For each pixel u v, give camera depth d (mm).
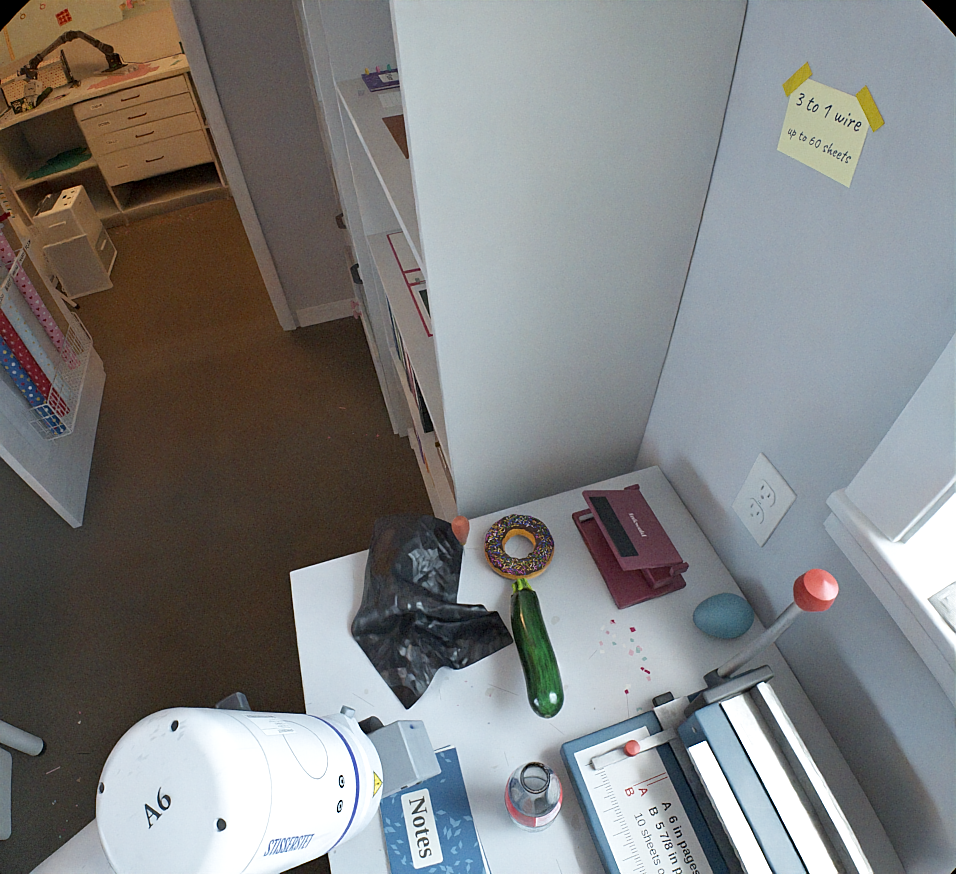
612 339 734
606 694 676
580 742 601
